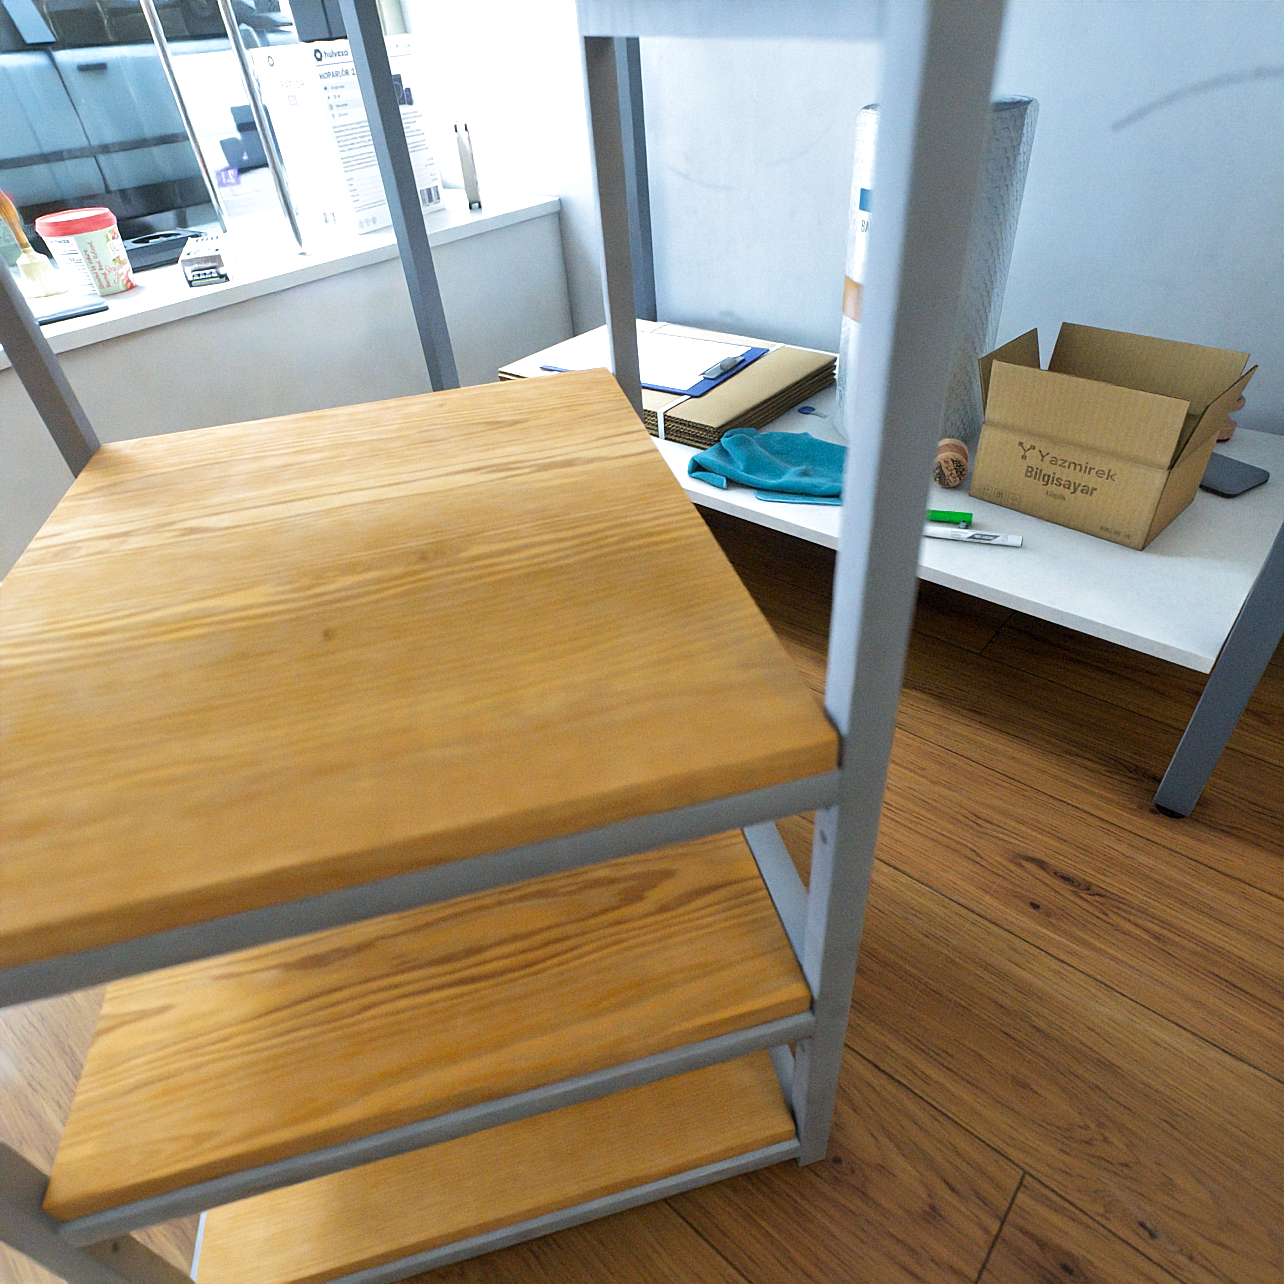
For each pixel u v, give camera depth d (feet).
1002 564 2.962
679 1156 1.947
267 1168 1.483
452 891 1.132
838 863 1.319
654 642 1.336
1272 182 3.277
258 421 2.250
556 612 1.423
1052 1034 2.310
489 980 1.664
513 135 5.726
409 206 3.941
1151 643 2.582
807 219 4.630
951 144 0.706
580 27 1.872
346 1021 1.618
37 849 1.081
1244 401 3.470
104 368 4.054
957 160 0.715
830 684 1.156
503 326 5.793
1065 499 3.071
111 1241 1.566
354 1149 1.499
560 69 5.198
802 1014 1.635
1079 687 3.415
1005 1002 2.392
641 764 1.122
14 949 1.001
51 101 12.411
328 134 4.842
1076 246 3.834
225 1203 1.497
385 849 1.052
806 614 3.958
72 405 2.090
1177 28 3.230
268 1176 1.478
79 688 1.351
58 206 13.055
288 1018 1.632
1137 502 2.883
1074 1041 2.291
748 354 4.452
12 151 12.274
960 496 3.374
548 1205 1.899
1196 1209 1.962
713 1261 1.952
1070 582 2.844
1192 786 2.740
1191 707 3.276
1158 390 3.111
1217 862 2.708
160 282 4.530
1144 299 3.764
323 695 1.290
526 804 1.080
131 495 1.931
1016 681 3.473
